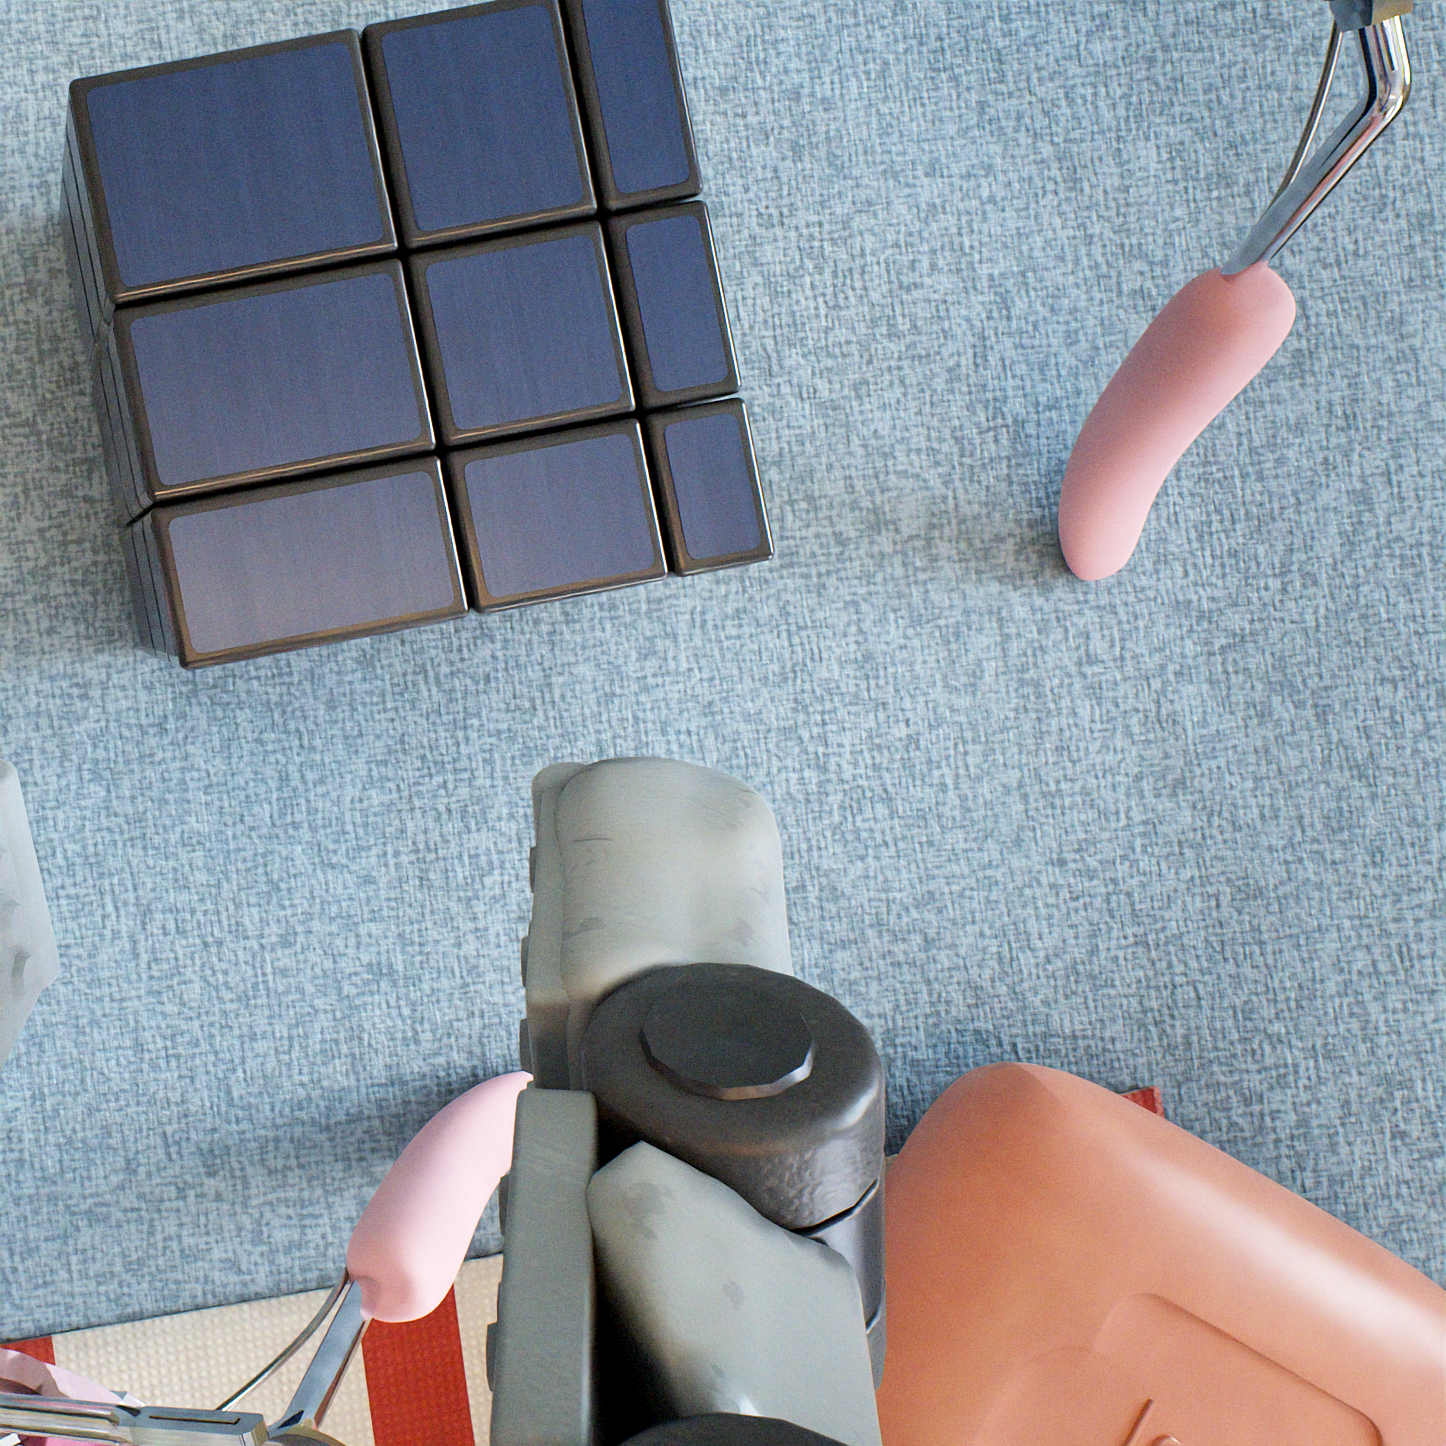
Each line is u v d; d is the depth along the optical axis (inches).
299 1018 8.97
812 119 9.09
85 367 9.01
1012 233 9.10
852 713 9.05
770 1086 3.20
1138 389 7.93
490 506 6.77
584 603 9.03
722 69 9.09
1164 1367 7.84
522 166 6.79
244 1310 8.89
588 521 6.77
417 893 8.99
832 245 9.08
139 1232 8.94
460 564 6.78
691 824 3.94
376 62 6.79
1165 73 9.12
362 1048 8.98
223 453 6.75
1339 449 9.11
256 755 8.99
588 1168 3.18
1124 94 9.12
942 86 9.10
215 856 8.98
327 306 6.77
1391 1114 9.06
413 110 6.79
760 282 9.07
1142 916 9.05
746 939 3.67
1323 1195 9.05
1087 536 8.75
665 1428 2.67
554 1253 3.03
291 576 6.75
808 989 3.43
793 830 9.03
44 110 9.02
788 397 9.07
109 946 8.96
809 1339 2.99
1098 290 9.10
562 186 6.79
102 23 9.04
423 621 6.77
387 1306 7.26
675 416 6.79
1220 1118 9.05
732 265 9.07
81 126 6.77
